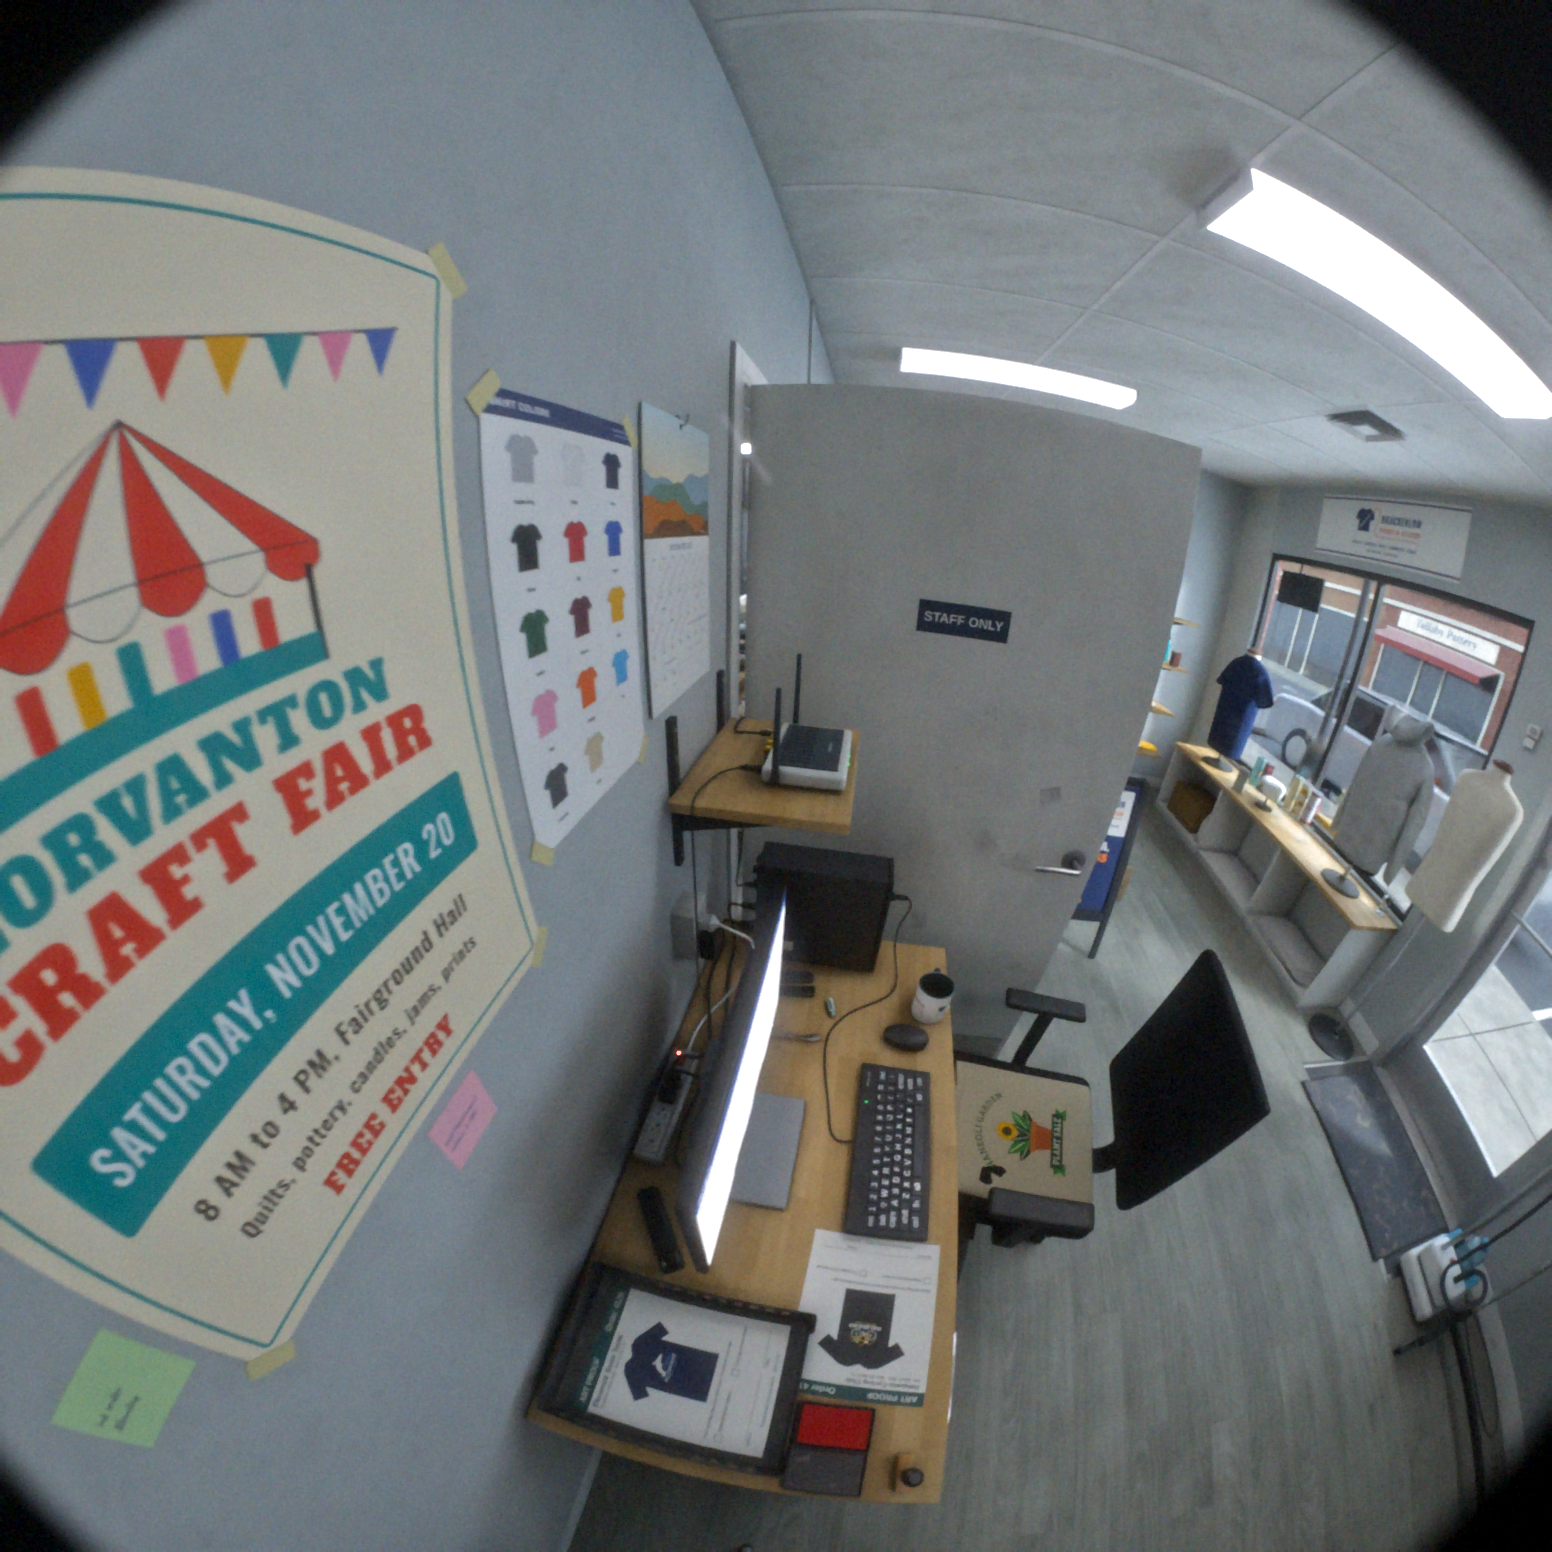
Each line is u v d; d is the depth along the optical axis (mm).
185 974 156
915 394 804
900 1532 470
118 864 123
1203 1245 987
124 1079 113
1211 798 3088
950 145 511
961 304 1316
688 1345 533
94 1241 67
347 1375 184
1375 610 1569
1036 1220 719
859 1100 918
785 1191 763
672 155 366
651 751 761
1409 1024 1176
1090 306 1072
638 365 488
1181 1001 884
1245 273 553
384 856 297
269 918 209
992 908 1344
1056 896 1276
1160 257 668
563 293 322
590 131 233
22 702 73
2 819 68
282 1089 207
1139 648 928
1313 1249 805
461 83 104
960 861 1298
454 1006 376
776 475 952
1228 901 2518
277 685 202
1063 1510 426
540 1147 520
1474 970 903
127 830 127
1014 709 1075
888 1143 837
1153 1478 417
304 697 221
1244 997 1874
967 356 1812
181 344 85
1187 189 385
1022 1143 1037
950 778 1195
